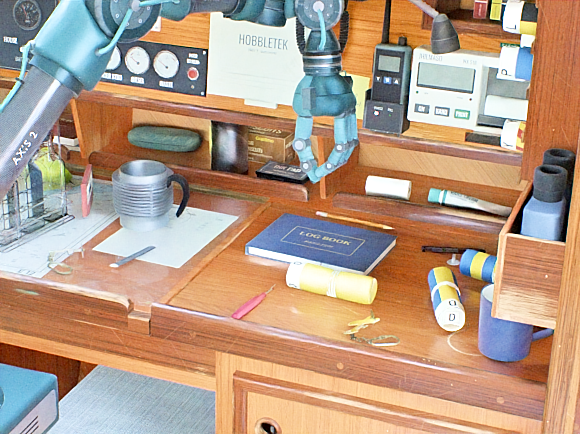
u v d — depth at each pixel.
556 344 1.536
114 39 1.570
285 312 1.842
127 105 2.220
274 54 2.070
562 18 1.588
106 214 2.167
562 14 1.586
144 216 2.085
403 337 1.779
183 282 1.926
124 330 1.832
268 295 1.892
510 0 1.646
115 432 2.143
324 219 2.173
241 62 2.096
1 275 1.880
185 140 2.449
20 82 1.570
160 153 2.461
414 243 2.088
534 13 1.619
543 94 1.636
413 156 2.387
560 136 1.649
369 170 2.404
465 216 2.141
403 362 1.676
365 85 2.059
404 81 1.996
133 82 2.211
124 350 1.873
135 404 2.229
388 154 2.404
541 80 1.630
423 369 1.668
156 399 2.247
